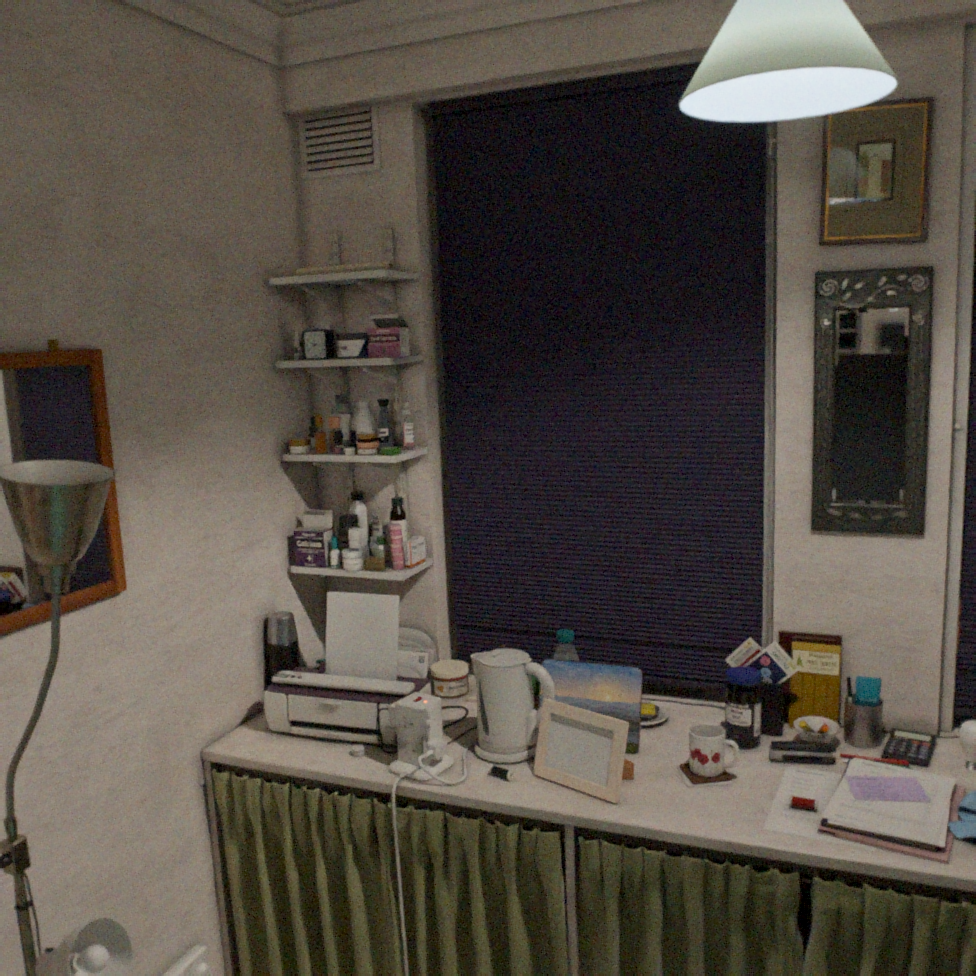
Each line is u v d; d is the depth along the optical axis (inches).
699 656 95.71
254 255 95.75
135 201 79.93
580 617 99.85
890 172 79.28
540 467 98.71
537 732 84.76
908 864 65.65
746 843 69.68
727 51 49.86
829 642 88.25
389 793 81.85
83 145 74.37
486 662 84.23
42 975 60.18
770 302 94.47
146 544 82.43
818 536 87.33
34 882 71.69
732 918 70.59
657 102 87.85
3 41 67.00
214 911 92.33
